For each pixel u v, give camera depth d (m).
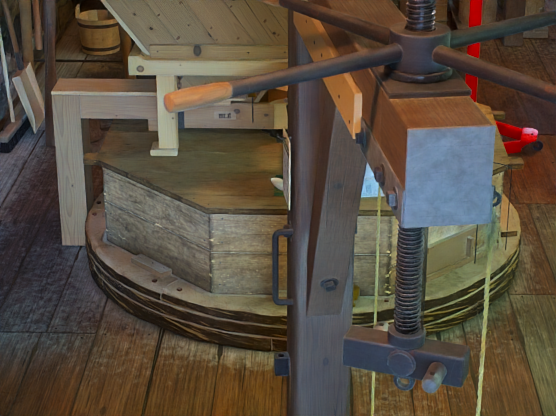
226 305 5.508
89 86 6.252
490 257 2.341
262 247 5.490
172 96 2.087
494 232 2.314
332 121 3.092
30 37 8.293
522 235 6.607
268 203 5.440
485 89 8.749
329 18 2.557
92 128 7.816
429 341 2.624
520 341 5.617
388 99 2.317
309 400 3.842
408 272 2.539
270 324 5.479
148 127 6.294
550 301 5.948
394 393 5.224
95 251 6.022
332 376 3.819
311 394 3.835
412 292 2.558
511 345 5.578
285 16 5.679
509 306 5.904
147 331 5.703
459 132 2.178
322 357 3.789
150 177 5.707
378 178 2.354
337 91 2.744
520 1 9.550
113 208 5.974
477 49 7.519
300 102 3.468
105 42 9.465
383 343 2.618
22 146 7.796
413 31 2.348
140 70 5.825
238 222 5.448
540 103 8.484
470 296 5.723
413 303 2.565
